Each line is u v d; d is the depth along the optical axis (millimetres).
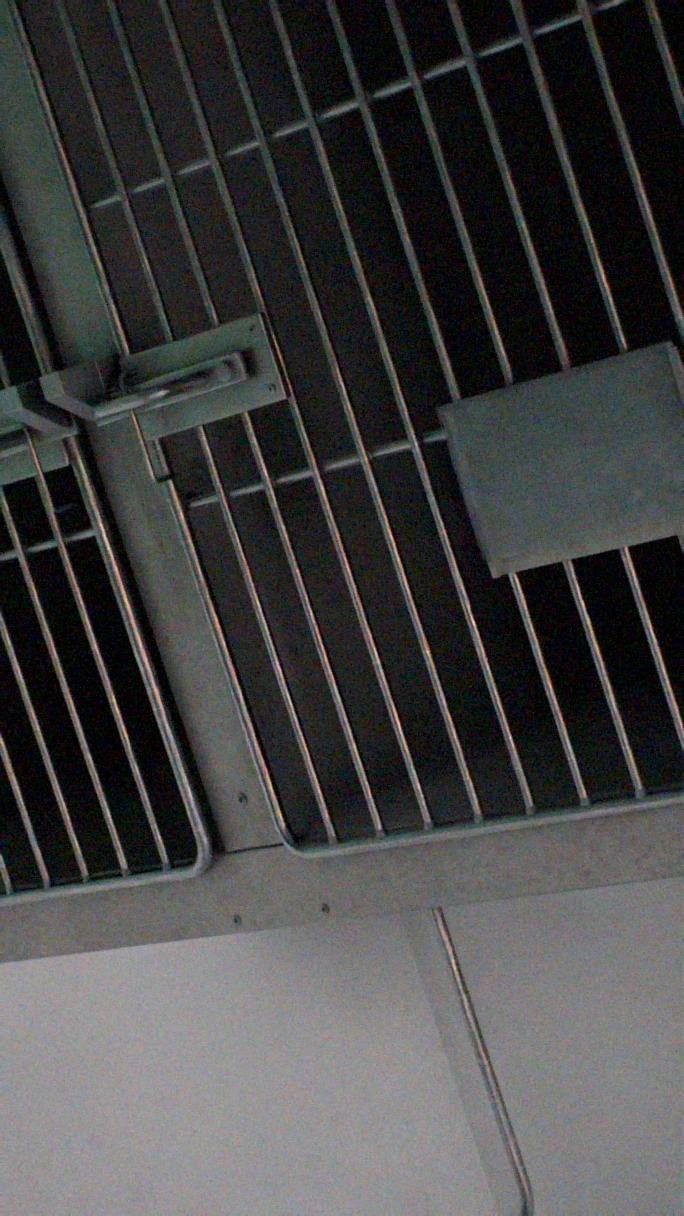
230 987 2728
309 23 2037
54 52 1873
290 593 1940
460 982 1856
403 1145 2846
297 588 1803
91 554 2637
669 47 1527
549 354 2154
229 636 1873
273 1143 2734
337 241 2022
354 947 2842
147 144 1916
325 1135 2779
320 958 2810
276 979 2768
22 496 2594
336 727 1950
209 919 1955
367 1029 2837
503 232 2141
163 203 1917
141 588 1910
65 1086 2581
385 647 1992
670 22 2315
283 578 1938
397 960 2879
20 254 2635
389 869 1835
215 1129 2689
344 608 1972
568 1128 2824
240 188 1967
